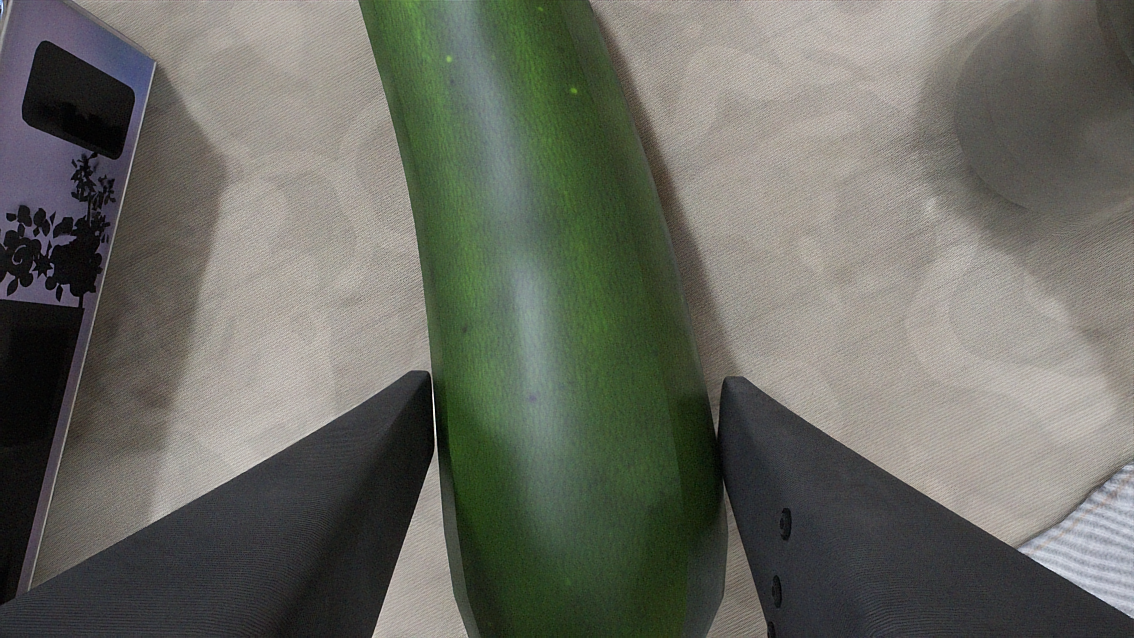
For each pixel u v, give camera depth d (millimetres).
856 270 158
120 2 175
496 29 124
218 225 170
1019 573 71
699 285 161
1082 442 152
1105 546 147
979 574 71
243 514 80
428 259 129
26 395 155
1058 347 154
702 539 111
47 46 143
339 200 168
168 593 67
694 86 163
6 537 158
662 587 106
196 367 168
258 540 75
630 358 114
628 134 131
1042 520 152
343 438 100
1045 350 154
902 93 159
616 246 120
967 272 156
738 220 161
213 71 172
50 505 169
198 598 66
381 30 132
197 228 170
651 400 113
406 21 128
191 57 173
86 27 151
